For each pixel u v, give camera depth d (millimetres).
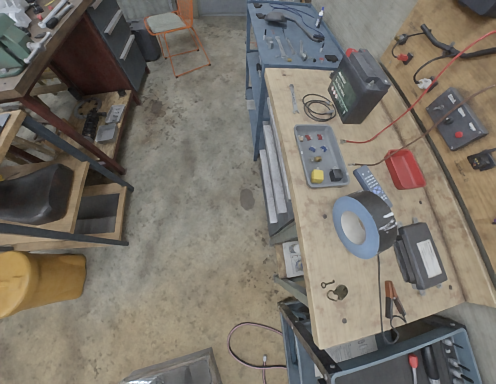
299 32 845
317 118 549
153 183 1358
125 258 1142
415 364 366
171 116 1609
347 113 520
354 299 371
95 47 1103
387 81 412
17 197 686
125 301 1044
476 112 329
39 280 768
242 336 1030
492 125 304
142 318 1018
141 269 1128
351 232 391
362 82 429
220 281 1146
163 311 1047
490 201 322
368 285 384
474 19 296
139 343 963
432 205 467
